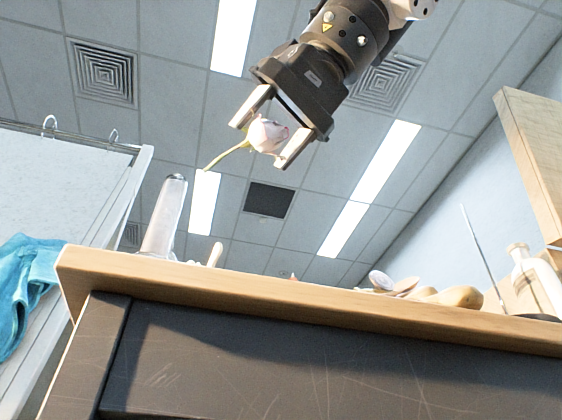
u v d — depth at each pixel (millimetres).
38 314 538
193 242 5106
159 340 342
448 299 424
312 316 383
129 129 3733
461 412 371
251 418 319
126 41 3073
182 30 2998
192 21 2944
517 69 3166
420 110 3489
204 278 358
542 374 427
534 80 3128
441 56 3101
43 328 525
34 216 679
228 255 5312
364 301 388
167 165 4077
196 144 3853
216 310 376
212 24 2957
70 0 2847
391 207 4487
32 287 540
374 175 4100
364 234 4884
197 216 4686
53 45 3112
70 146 877
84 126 3718
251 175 4156
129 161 891
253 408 324
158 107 3535
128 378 315
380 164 3981
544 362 439
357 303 384
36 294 533
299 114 434
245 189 4317
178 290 351
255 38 3032
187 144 3856
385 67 3173
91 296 347
